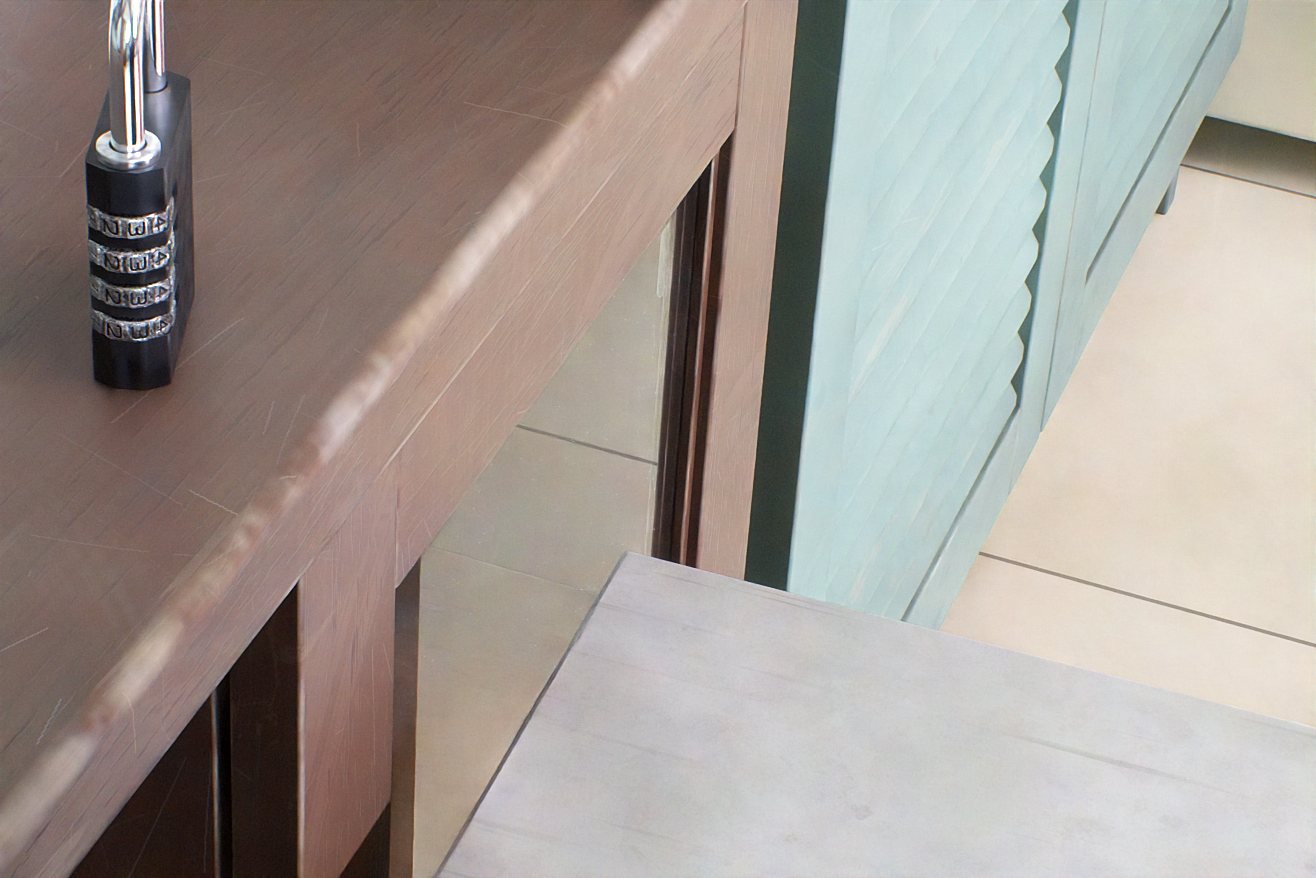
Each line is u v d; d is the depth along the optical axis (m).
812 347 1.138
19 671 0.645
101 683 0.644
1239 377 1.851
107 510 0.685
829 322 1.148
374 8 0.850
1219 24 1.838
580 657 0.867
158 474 0.695
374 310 0.746
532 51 0.838
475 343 0.779
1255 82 1.970
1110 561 1.716
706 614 0.883
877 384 1.267
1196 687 1.642
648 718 0.850
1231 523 1.747
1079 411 1.817
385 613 0.800
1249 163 2.027
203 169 0.787
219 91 0.815
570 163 0.810
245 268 0.756
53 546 0.675
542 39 0.843
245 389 0.720
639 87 0.846
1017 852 0.819
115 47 0.676
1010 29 1.325
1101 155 1.574
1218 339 1.878
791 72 1.018
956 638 0.881
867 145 1.134
